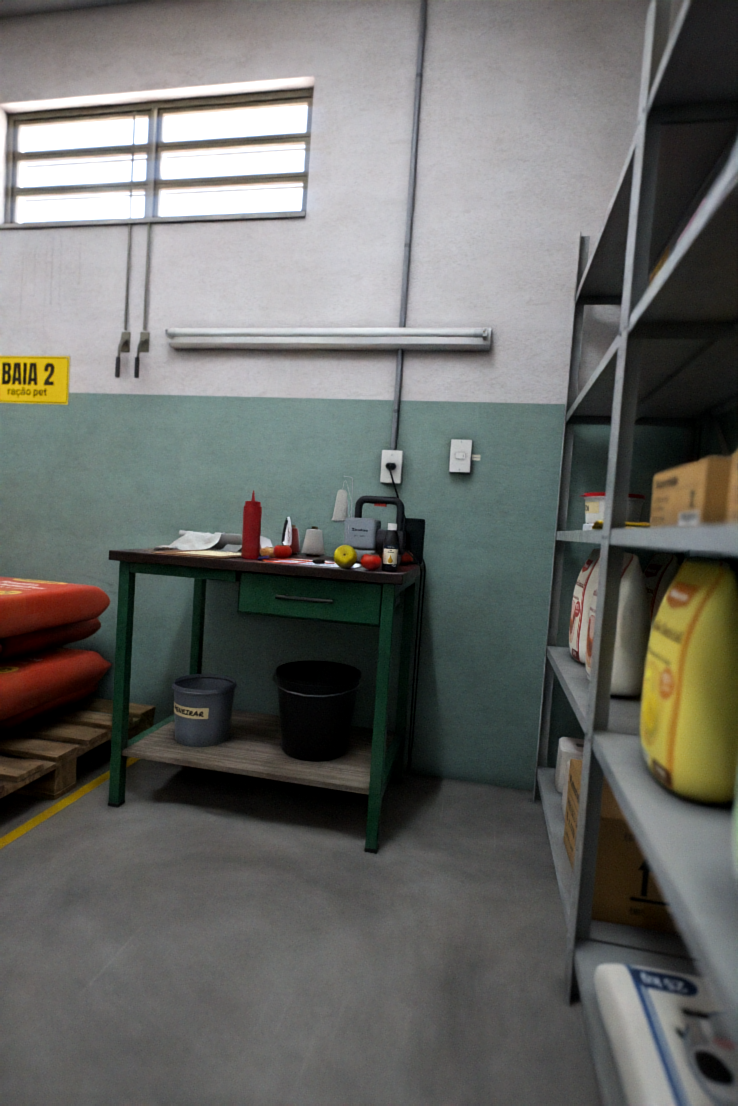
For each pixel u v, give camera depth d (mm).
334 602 1644
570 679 1557
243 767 1734
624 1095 847
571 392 1984
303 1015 1089
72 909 1334
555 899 1490
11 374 2486
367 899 1440
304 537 2255
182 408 2337
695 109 1079
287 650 2284
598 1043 932
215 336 2213
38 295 2450
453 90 2087
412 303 2142
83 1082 934
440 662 2167
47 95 2409
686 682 840
